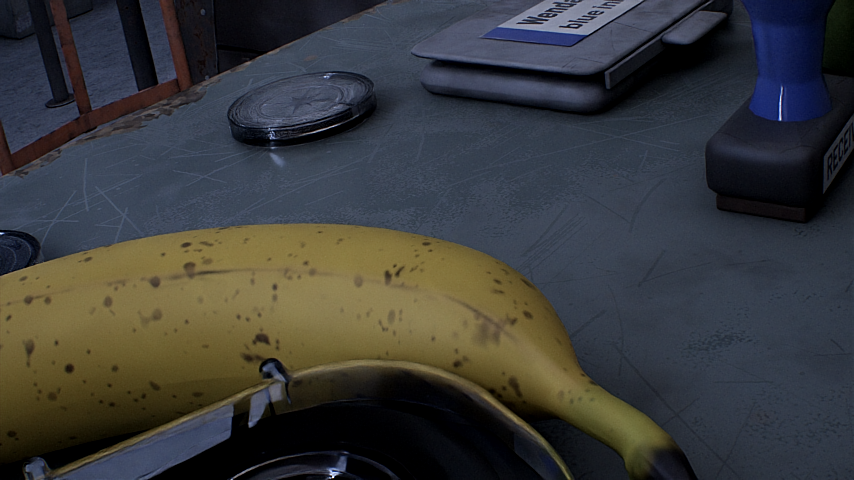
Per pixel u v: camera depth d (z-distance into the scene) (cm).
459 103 33.2
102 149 34.6
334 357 18.1
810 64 23.8
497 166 28.8
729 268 22.6
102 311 18.6
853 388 18.4
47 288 18.9
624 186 26.7
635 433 15.6
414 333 17.5
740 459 17.4
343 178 29.6
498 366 17.1
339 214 27.7
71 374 18.5
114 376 18.7
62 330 18.5
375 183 29.0
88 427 19.2
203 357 18.6
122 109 187.5
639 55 31.3
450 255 18.2
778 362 19.5
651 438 15.4
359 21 42.8
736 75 32.1
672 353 20.3
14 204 31.7
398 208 27.4
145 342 18.6
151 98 190.3
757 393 18.8
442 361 17.4
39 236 29.3
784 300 21.2
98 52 346.5
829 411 18.0
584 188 26.9
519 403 17.2
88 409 18.9
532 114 31.6
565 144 29.4
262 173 30.7
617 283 22.8
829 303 20.8
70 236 29.0
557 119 31.0
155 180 31.5
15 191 32.6
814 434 17.5
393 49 38.9
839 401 18.2
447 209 27.0
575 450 18.3
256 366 18.6
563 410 16.7
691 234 24.1
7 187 33.1
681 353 20.2
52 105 302.4
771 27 23.5
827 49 28.7
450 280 17.7
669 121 29.8
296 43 41.4
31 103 310.0
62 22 176.5
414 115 32.9
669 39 32.0
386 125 32.5
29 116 299.3
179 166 32.2
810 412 18.1
